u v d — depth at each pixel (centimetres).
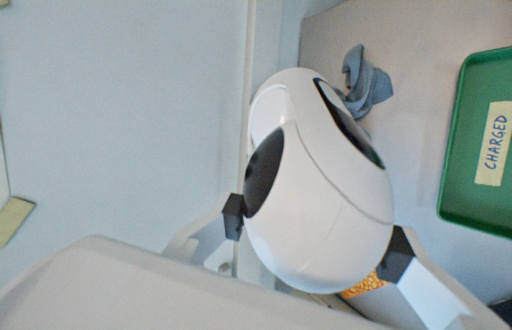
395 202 32.9
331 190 6.0
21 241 19.5
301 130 7.4
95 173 22.9
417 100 30.0
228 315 5.0
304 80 11.3
